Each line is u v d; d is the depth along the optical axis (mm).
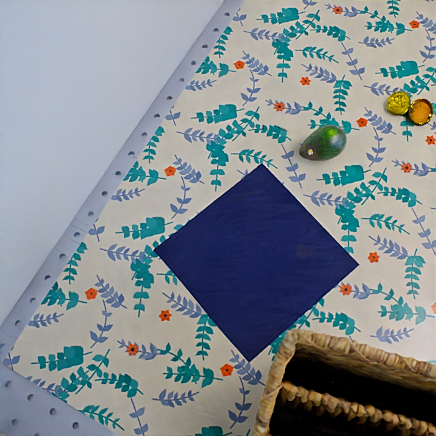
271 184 1451
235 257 1390
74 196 1379
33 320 1343
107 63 1240
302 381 1286
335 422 1214
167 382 1297
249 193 1444
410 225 1417
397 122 1509
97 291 1366
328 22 1613
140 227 1417
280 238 1405
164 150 1484
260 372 1304
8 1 893
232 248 1398
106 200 1441
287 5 1632
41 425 1268
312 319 1343
